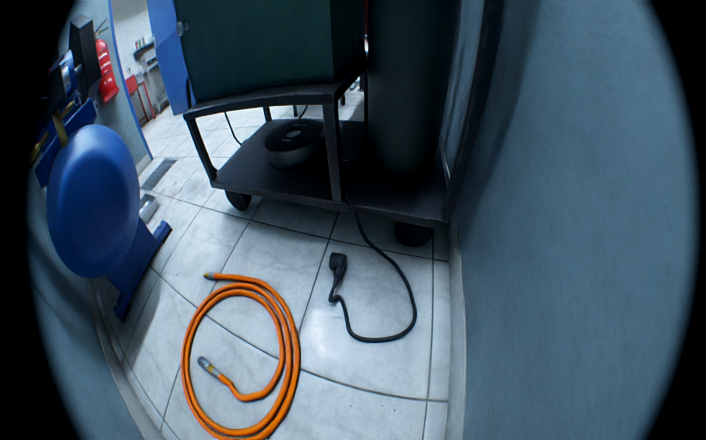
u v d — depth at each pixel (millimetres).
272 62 334
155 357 285
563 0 74
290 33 293
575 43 81
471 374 254
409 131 416
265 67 342
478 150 373
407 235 509
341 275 468
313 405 304
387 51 330
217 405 269
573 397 64
